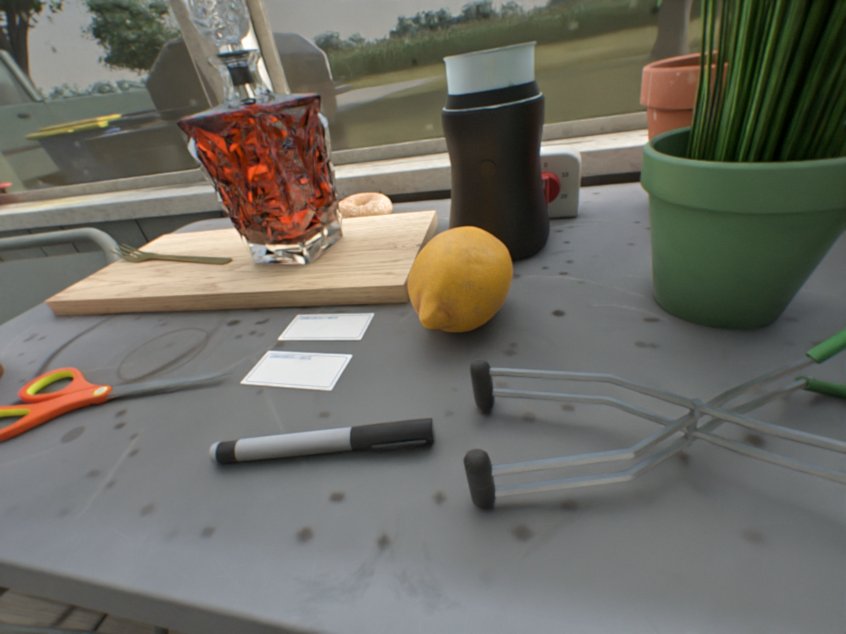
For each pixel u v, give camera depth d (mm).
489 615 148
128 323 404
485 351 279
